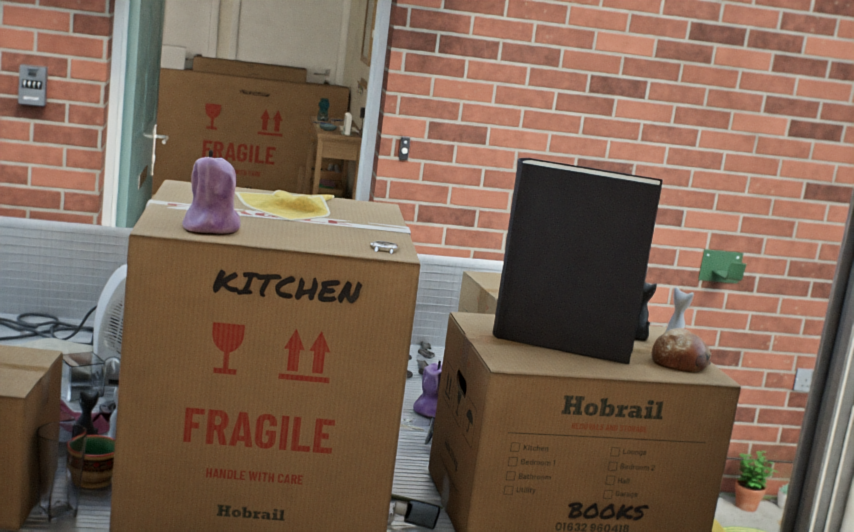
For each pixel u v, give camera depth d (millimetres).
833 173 4327
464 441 2021
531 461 1958
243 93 8723
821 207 4355
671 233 4298
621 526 2020
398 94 4025
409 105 4040
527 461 1956
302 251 1786
